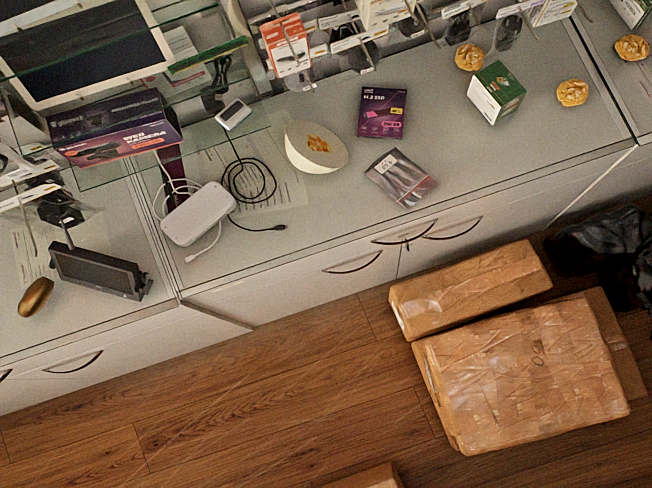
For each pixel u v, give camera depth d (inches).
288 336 100.76
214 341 97.20
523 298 85.79
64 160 68.10
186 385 100.88
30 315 62.35
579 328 82.43
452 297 86.64
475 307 86.07
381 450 97.03
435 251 85.69
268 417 99.11
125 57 46.42
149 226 64.89
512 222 83.10
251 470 98.11
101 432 100.83
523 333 82.71
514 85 59.10
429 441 96.67
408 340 97.45
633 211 85.96
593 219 86.50
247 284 67.11
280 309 91.09
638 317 96.97
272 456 98.18
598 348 82.09
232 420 99.48
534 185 65.50
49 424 101.68
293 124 61.77
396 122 63.48
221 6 51.75
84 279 62.06
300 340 100.51
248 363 100.62
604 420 82.00
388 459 96.75
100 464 100.08
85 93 47.98
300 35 45.11
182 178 64.85
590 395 82.05
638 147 63.15
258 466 98.12
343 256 69.13
